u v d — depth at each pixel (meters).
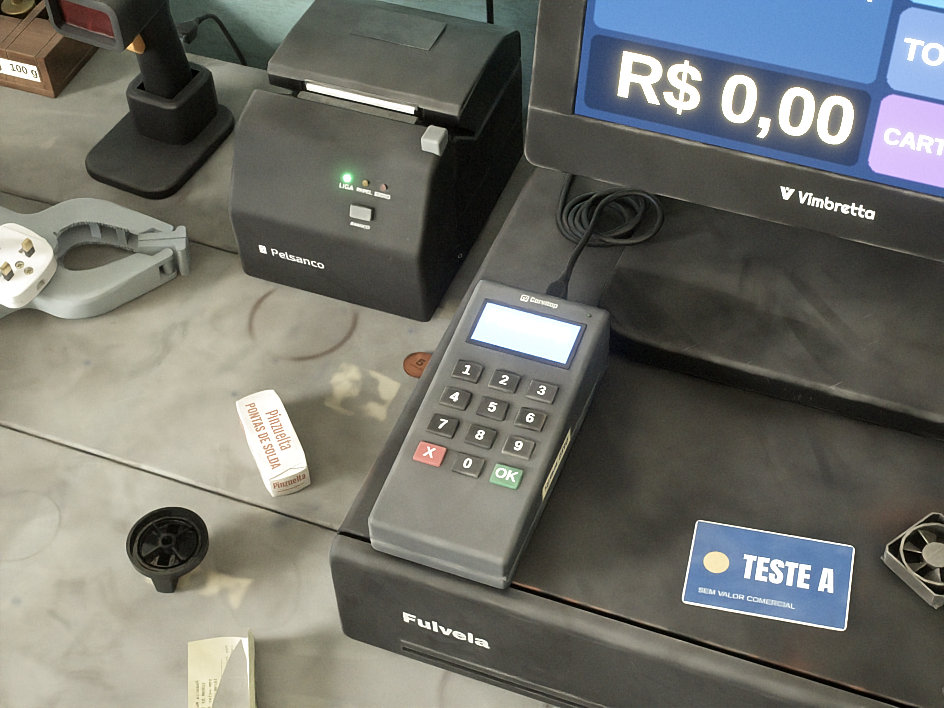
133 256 1.117
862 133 0.857
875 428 0.898
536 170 1.053
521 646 0.855
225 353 1.090
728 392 0.920
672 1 0.861
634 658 0.820
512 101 1.141
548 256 0.999
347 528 0.867
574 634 0.825
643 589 0.833
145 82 1.198
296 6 1.321
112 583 0.969
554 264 0.994
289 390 1.066
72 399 1.068
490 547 0.818
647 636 0.815
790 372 0.896
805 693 0.790
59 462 1.033
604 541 0.855
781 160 0.881
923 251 0.873
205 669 0.923
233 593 0.960
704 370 0.915
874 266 0.948
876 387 0.887
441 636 0.881
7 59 1.266
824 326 0.918
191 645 0.930
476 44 1.080
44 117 1.266
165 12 1.150
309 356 1.085
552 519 0.865
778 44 0.850
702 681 0.811
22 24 1.280
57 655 0.936
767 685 0.795
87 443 1.042
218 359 1.087
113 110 1.268
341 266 1.077
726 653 0.851
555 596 0.834
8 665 0.933
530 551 0.852
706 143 0.893
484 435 0.854
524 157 1.210
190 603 0.957
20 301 1.081
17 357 1.095
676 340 0.916
